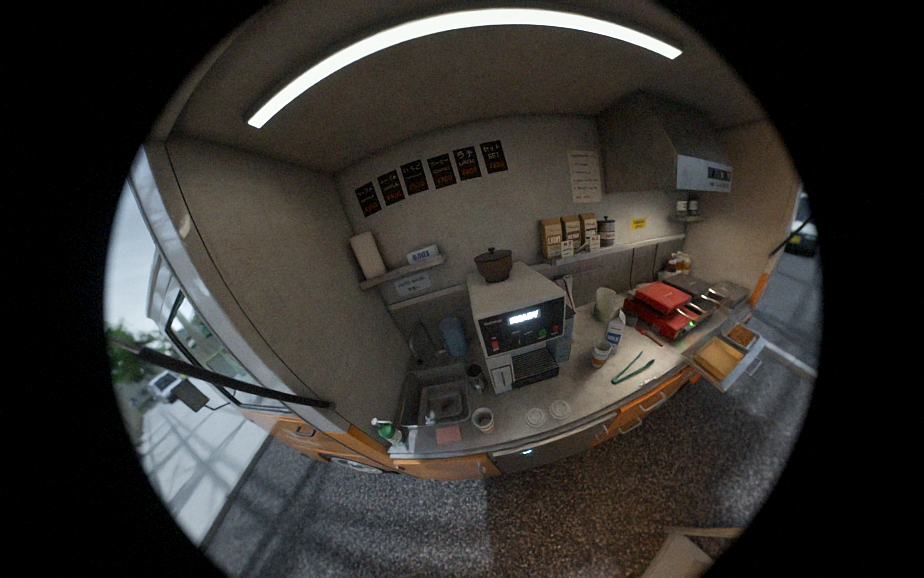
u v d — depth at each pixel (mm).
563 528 496
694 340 452
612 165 541
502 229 760
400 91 269
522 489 779
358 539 546
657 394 453
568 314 567
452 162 601
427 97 322
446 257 810
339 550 454
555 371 628
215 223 151
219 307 164
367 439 456
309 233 434
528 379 634
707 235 571
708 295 536
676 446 553
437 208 697
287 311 328
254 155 208
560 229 668
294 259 370
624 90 259
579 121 491
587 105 392
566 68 225
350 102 242
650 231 760
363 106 274
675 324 504
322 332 437
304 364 343
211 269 150
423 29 110
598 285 934
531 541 487
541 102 403
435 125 488
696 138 229
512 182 655
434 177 628
